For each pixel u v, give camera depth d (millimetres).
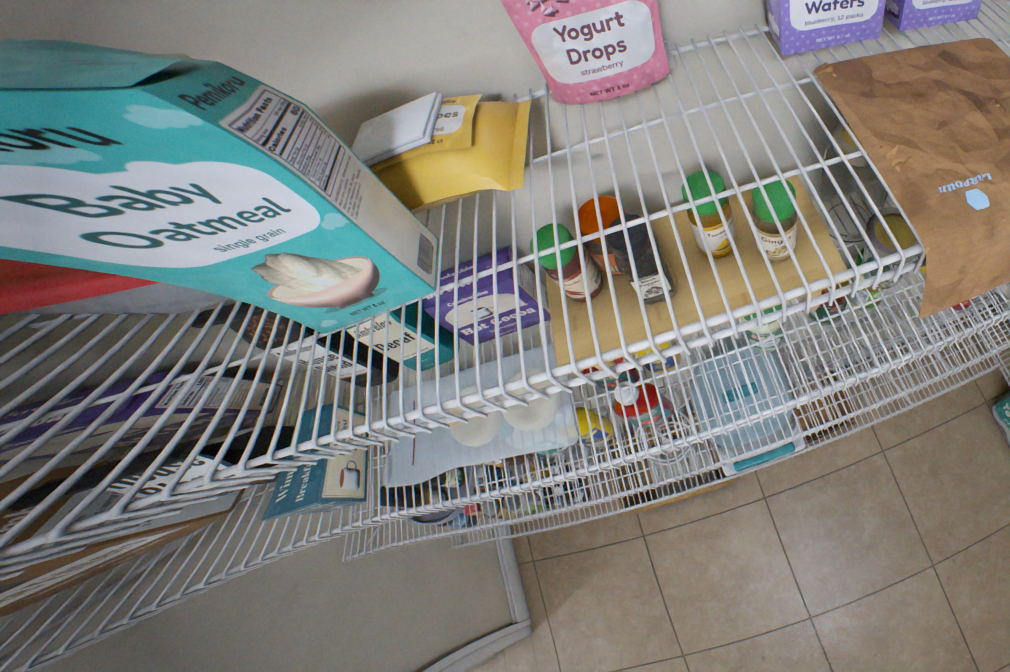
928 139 329
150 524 422
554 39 320
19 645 466
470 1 307
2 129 130
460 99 317
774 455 1091
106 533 223
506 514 1003
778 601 1278
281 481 420
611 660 1164
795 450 1126
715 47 404
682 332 264
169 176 150
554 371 253
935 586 1263
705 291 494
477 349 258
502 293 527
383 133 282
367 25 279
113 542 406
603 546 1386
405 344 506
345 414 491
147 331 428
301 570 676
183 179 152
